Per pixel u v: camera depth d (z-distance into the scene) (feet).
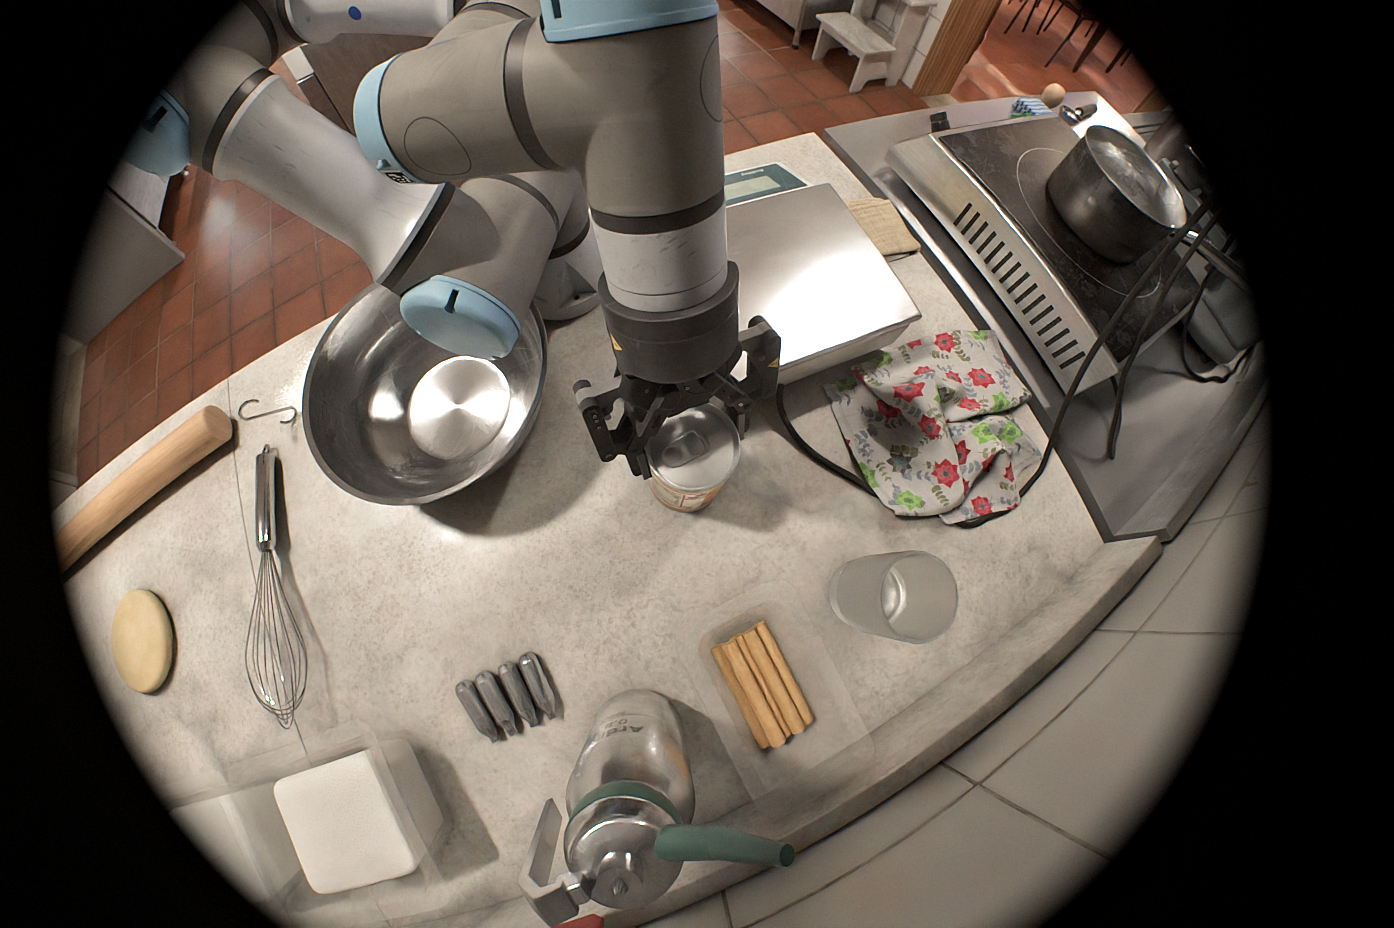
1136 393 1.545
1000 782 0.786
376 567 1.352
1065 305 1.336
